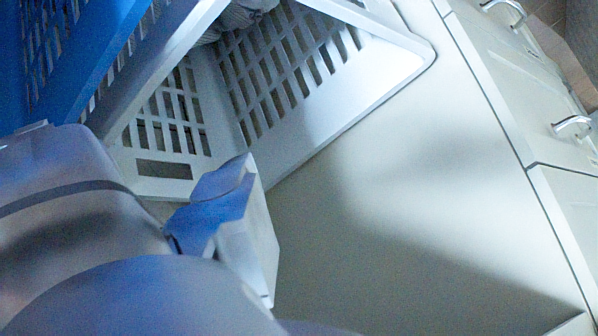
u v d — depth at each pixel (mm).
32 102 631
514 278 593
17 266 82
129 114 572
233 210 130
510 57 780
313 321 818
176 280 65
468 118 657
